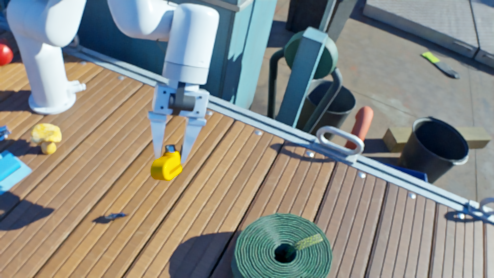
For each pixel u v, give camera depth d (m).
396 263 0.796
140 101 1.019
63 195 0.776
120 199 0.797
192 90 0.637
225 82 1.276
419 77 2.536
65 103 0.953
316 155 0.987
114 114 0.969
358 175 0.962
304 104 1.787
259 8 1.262
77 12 0.750
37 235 0.701
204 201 0.832
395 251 0.818
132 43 1.299
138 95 1.035
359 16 3.059
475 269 0.812
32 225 0.713
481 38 2.980
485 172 1.964
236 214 0.823
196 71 0.617
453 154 1.749
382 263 0.793
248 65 1.465
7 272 0.637
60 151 0.855
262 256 0.690
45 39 0.729
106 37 1.327
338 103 1.909
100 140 0.901
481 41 2.933
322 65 1.271
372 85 2.348
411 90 2.397
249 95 1.716
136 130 0.943
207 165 0.904
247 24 1.217
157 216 0.785
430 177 1.704
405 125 2.123
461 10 3.376
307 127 1.548
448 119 2.250
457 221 0.907
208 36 0.609
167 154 0.674
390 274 0.774
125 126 0.946
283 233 0.731
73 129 0.910
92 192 0.796
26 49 0.794
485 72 2.818
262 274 0.667
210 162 0.912
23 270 0.646
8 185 0.764
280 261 0.762
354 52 2.601
